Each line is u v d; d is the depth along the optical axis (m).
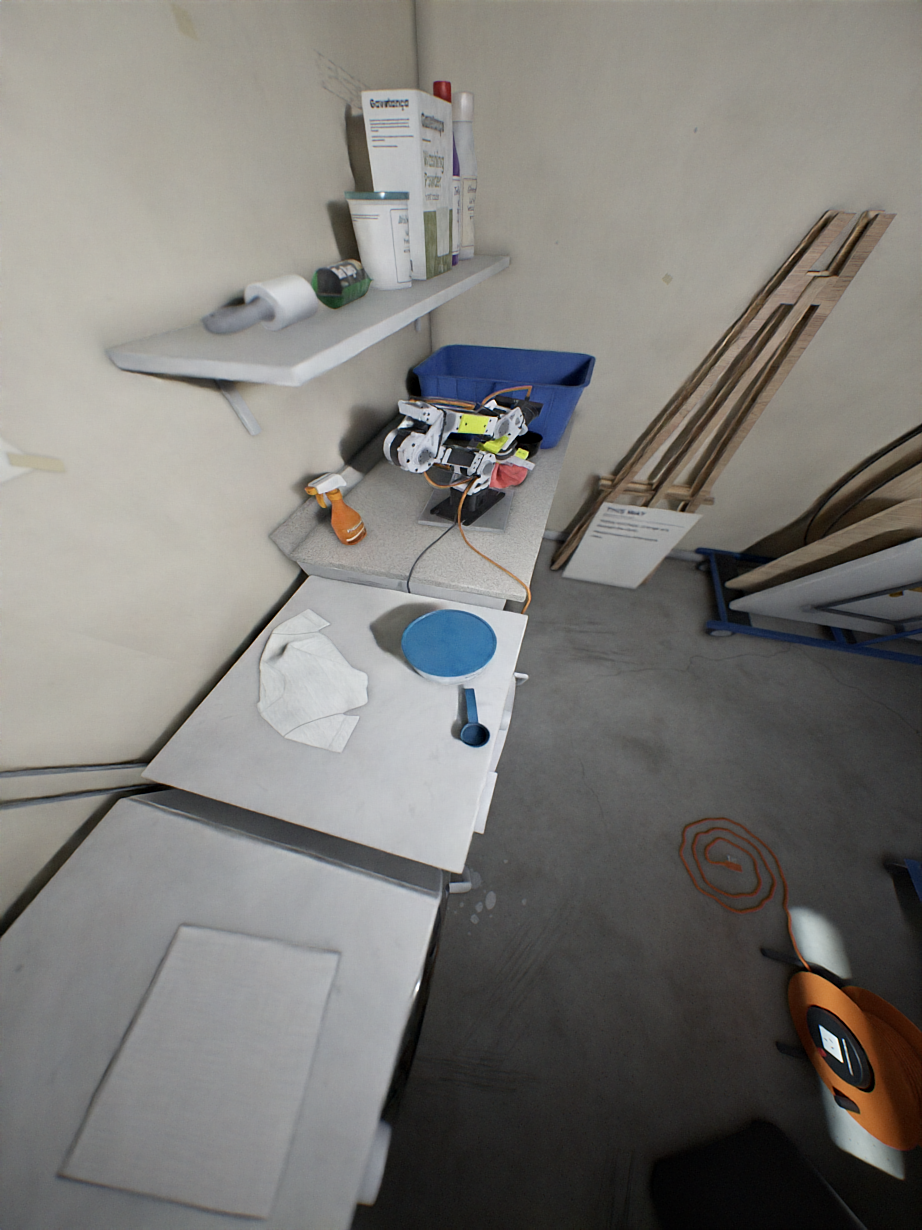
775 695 1.438
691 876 1.052
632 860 1.082
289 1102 0.345
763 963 0.939
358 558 0.796
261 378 0.372
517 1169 0.740
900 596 1.109
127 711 0.559
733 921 0.992
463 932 0.976
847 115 0.656
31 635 0.409
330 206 0.617
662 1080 0.815
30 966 0.408
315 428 0.771
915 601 1.119
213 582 0.640
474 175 0.766
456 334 1.164
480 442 0.829
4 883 0.468
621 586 1.827
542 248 0.922
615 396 1.232
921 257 0.791
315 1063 0.363
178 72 0.373
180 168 0.401
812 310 0.886
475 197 0.810
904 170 0.695
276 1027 0.375
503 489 0.954
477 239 0.935
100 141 0.337
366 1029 0.378
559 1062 0.831
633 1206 0.714
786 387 1.087
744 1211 0.633
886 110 0.643
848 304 0.888
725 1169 0.692
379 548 0.818
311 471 0.806
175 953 0.412
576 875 1.058
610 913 1.003
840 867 1.072
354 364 0.831
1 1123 0.340
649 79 0.668
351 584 0.804
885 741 1.318
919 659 1.360
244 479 0.631
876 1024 0.761
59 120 0.310
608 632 1.640
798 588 1.202
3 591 0.374
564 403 0.962
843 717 1.378
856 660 1.546
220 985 0.396
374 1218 0.705
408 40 0.665
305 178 0.554
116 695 0.532
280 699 0.605
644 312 0.997
